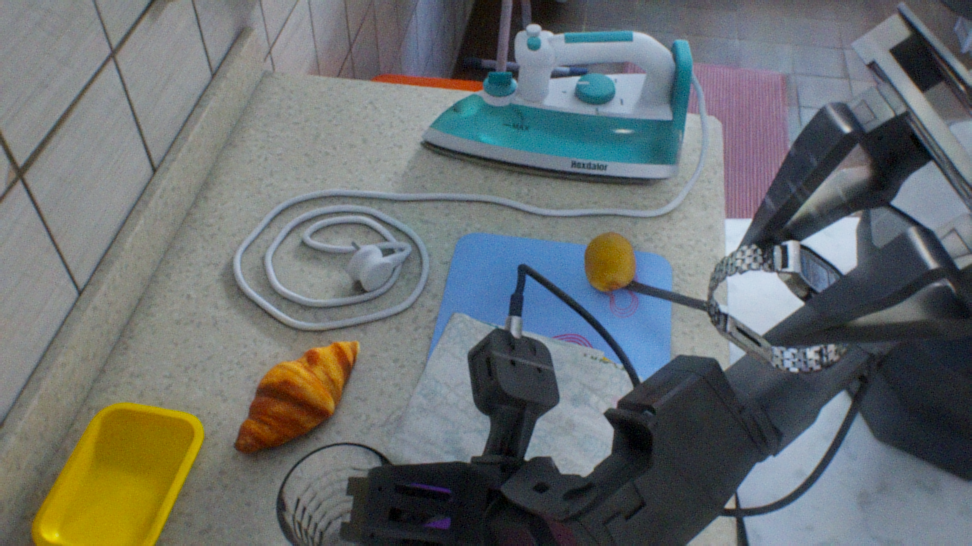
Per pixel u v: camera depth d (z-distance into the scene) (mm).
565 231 882
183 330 796
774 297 955
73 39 697
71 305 740
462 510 507
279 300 820
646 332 794
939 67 368
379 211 900
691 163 951
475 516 496
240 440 694
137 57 797
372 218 893
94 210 757
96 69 734
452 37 2472
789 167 370
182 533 666
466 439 714
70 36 692
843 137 349
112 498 681
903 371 843
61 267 719
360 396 749
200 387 755
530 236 877
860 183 380
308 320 804
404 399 747
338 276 840
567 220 892
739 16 2748
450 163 949
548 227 885
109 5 741
